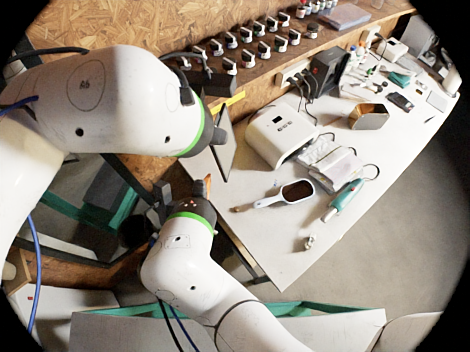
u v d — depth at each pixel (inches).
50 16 12.57
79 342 22.74
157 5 17.10
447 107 39.67
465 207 65.09
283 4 25.07
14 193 6.95
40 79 6.98
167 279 12.45
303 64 34.93
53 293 35.31
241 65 21.18
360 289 56.24
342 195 29.13
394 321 15.81
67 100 6.64
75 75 6.51
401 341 12.65
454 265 56.59
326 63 33.93
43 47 13.86
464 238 60.11
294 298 56.14
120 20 16.22
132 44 18.35
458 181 69.89
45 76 6.94
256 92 35.52
